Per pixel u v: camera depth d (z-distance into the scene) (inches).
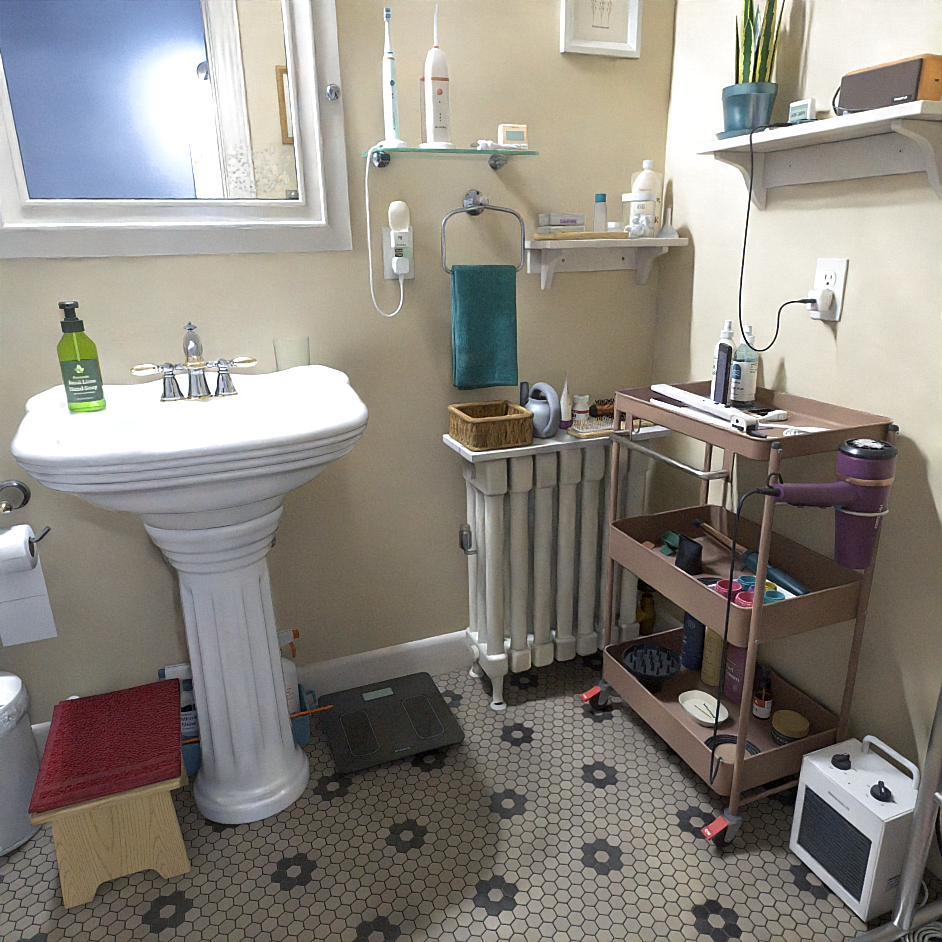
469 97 61.04
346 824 56.68
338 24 55.86
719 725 60.96
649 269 70.05
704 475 47.16
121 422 52.02
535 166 64.88
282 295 60.01
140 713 55.40
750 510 64.72
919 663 50.71
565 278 69.11
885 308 49.59
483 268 62.88
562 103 64.15
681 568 60.10
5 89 48.85
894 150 46.91
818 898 49.58
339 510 67.31
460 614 75.63
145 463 41.90
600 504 71.21
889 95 43.12
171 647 65.09
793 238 56.22
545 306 69.17
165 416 53.66
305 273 60.19
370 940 47.20
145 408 53.28
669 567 55.44
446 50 59.30
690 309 68.84
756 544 62.72
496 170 63.67
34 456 41.34
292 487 48.80
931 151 43.08
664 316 72.75
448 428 69.05
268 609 55.69
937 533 48.16
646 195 64.20
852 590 51.73
